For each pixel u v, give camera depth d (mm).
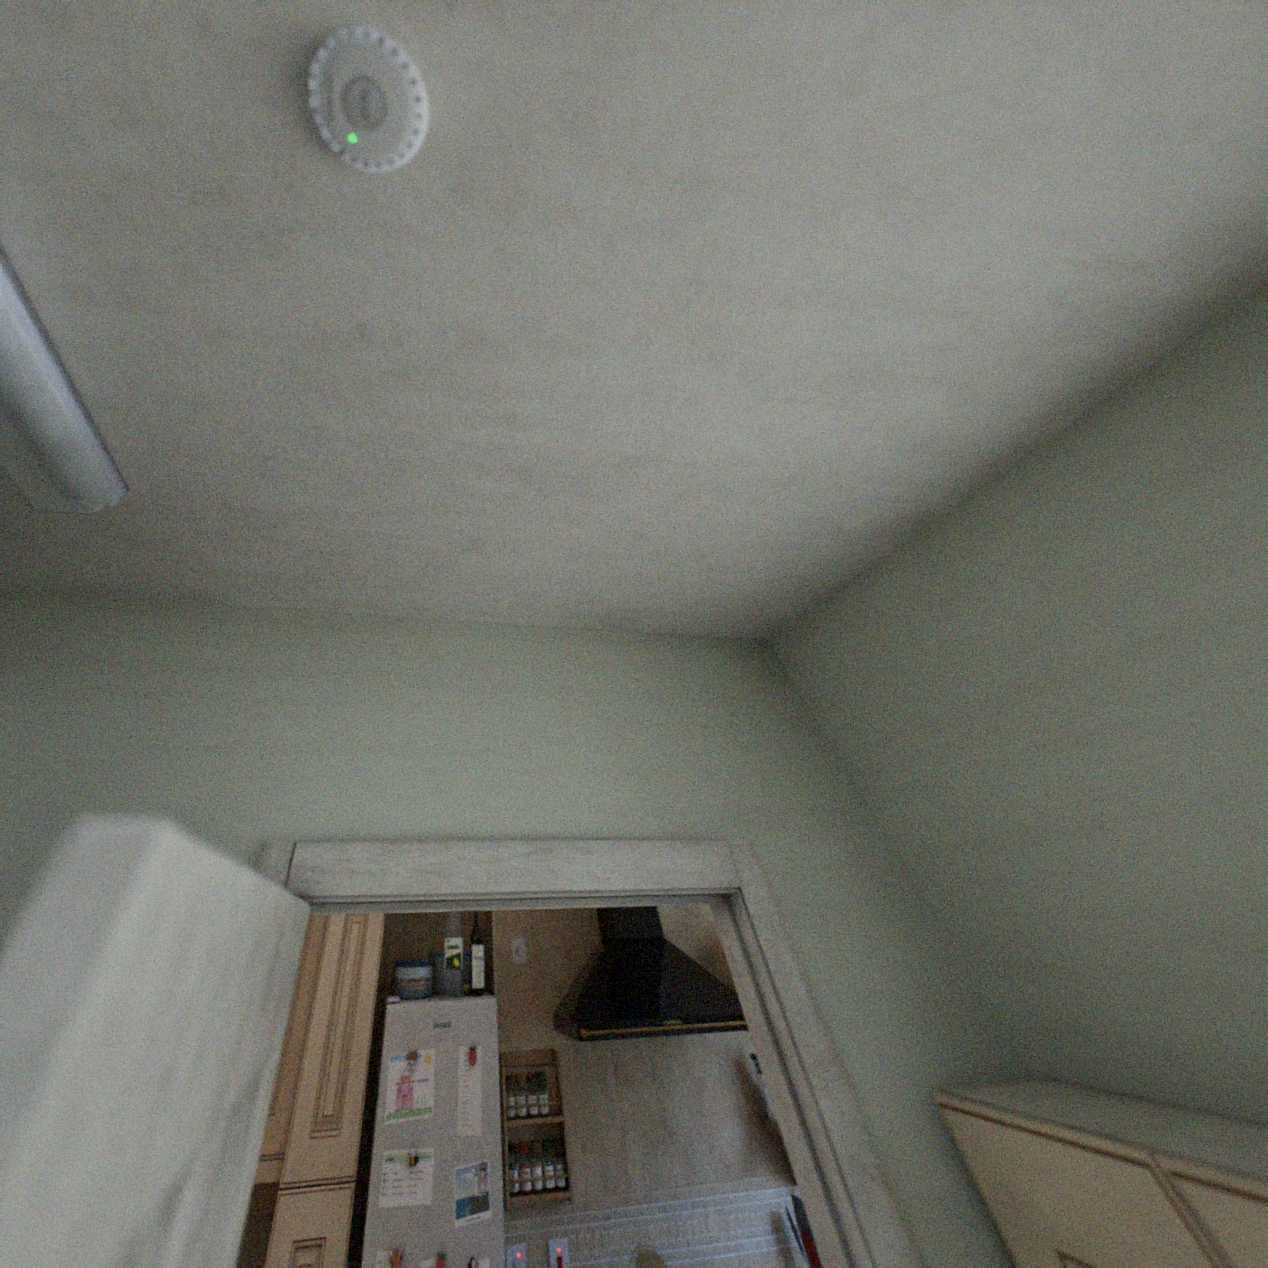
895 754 841
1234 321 543
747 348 572
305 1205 1454
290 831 696
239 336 545
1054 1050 604
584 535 837
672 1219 1676
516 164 428
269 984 405
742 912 716
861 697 917
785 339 564
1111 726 594
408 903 677
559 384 603
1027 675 680
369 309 525
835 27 368
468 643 1012
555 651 1034
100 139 408
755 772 890
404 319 534
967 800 729
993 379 613
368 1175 1585
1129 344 580
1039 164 438
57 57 370
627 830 774
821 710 998
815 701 1016
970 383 617
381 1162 1525
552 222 464
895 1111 576
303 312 525
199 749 762
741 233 476
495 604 1007
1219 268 514
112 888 148
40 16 353
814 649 1036
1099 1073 566
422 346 559
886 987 669
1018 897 657
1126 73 392
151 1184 197
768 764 908
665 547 870
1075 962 597
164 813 688
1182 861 528
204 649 900
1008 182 448
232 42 366
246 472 704
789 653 1101
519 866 700
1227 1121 465
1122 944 562
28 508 751
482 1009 1834
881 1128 563
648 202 454
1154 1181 409
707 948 2296
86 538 810
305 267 490
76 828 158
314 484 726
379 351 563
